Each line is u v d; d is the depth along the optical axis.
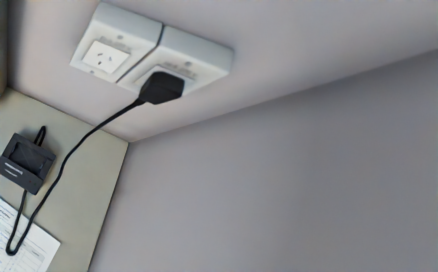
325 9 0.155
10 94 0.544
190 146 0.321
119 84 0.287
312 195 0.173
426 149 0.134
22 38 0.348
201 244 0.239
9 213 0.453
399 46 0.155
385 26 0.149
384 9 0.142
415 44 0.150
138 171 0.421
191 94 0.287
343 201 0.156
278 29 0.179
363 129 0.163
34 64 0.401
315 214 0.166
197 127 0.325
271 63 0.205
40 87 0.472
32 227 0.445
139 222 0.352
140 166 0.422
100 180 0.480
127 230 0.371
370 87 0.169
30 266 0.424
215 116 0.302
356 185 0.153
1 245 0.435
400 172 0.139
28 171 0.446
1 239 0.438
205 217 0.249
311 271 0.155
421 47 0.150
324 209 0.163
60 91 0.446
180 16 0.206
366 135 0.160
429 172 0.129
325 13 0.157
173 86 0.223
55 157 0.457
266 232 0.190
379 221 0.138
